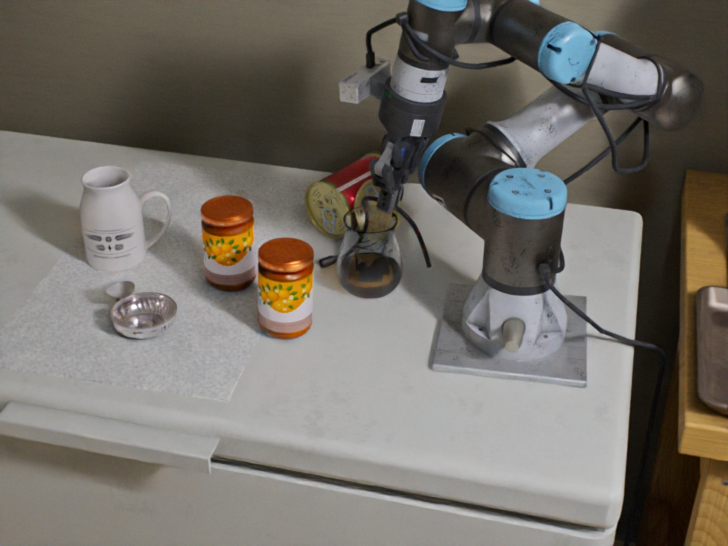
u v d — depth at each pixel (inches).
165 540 52.92
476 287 51.81
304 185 65.96
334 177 60.04
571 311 54.51
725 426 46.08
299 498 49.02
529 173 49.65
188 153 74.75
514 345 49.14
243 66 70.14
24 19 72.33
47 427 48.43
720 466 48.43
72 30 71.87
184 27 69.70
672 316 72.09
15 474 53.08
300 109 70.77
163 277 57.28
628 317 54.89
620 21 62.56
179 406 48.63
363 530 49.09
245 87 70.92
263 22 68.15
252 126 72.35
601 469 45.49
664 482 76.56
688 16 61.46
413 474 46.17
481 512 47.11
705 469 49.46
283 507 49.60
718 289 53.17
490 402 49.08
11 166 67.84
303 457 47.26
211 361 51.26
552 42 44.94
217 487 49.98
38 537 55.28
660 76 49.57
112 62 72.41
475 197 50.25
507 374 50.30
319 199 60.52
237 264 54.96
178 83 72.00
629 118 65.53
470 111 67.87
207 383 49.88
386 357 51.80
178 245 59.99
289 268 50.26
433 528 47.92
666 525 75.36
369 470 46.69
